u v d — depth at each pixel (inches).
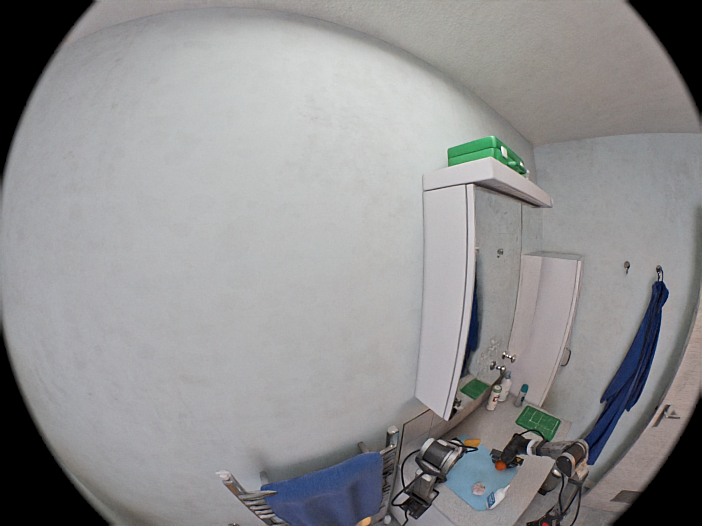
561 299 28.12
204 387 11.73
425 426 25.25
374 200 17.59
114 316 8.07
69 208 5.25
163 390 9.88
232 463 12.35
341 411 17.95
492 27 11.19
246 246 13.11
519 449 14.93
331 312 16.60
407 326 20.79
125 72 5.54
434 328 19.84
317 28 12.86
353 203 16.69
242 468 12.82
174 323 10.73
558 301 28.67
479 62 17.55
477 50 15.49
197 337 11.61
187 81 8.96
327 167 15.34
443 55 17.79
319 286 15.94
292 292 14.95
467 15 10.64
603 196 25.39
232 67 10.44
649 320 14.21
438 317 19.33
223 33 9.08
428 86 19.86
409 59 18.26
